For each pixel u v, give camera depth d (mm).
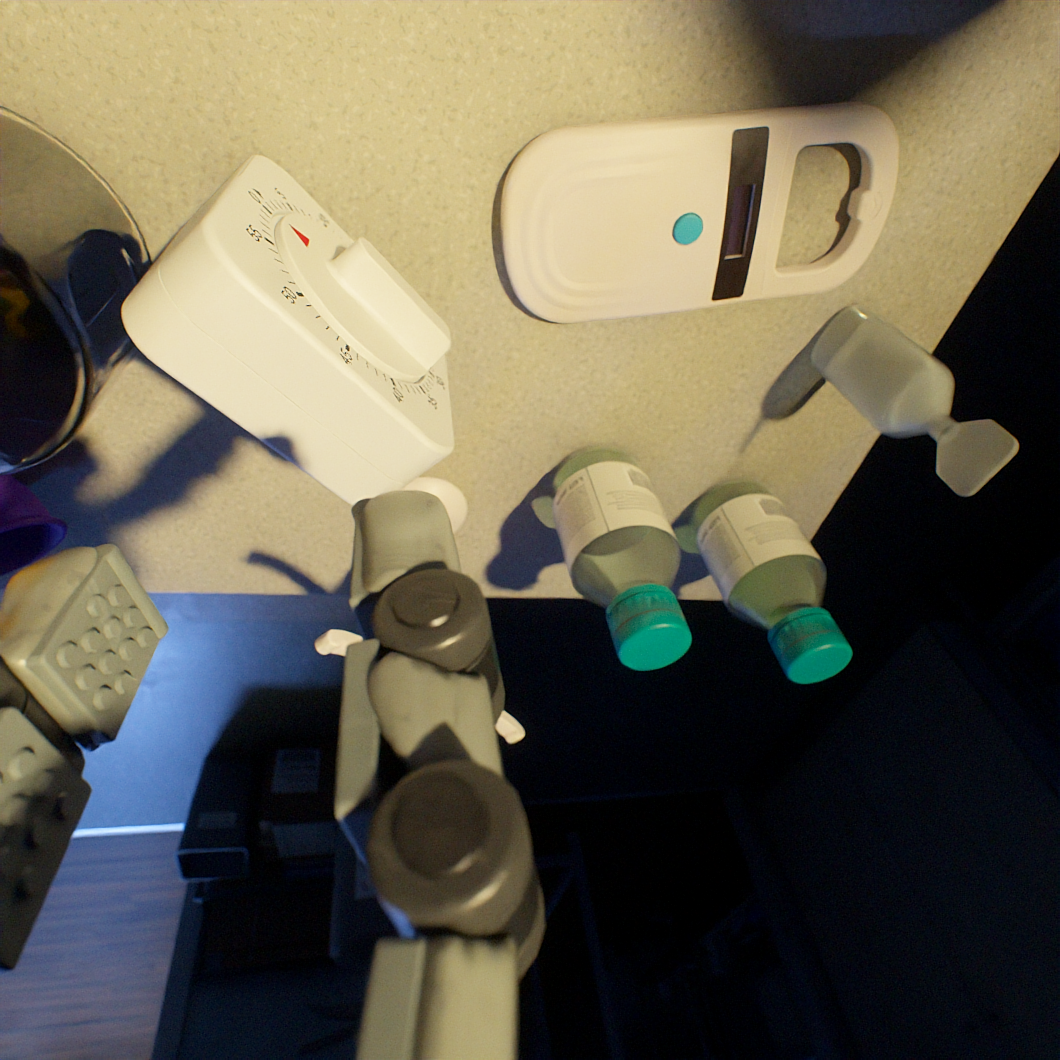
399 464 167
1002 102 205
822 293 243
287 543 283
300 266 151
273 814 1668
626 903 3437
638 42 178
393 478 170
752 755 2417
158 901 2428
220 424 238
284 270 146
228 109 173
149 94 167
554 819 2510
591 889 3175
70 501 249
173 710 1639
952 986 1587
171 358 137
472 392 247
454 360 236
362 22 165
